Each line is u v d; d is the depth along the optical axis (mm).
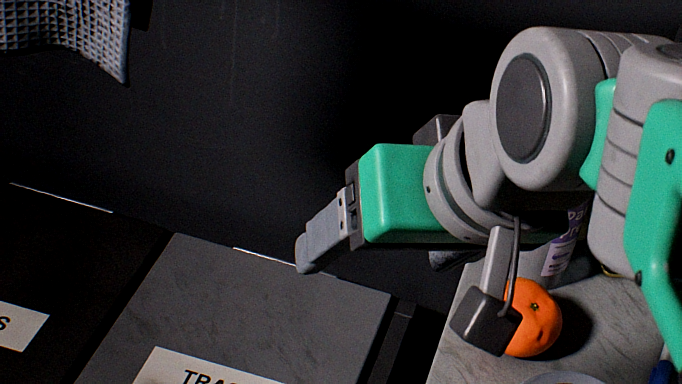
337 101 1122
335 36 1075
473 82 1077
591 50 450
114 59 640
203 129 1177
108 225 1192
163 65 1135
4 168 1268
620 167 398
